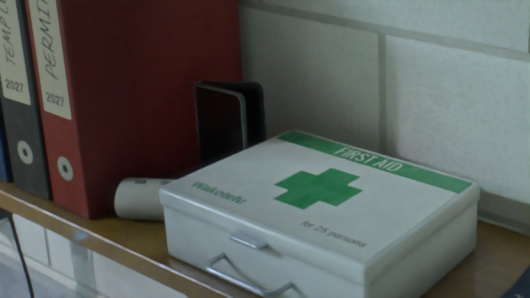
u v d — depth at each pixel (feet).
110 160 2.792
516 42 2.618
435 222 2.359
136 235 2.675
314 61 3.135
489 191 2.826
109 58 2.719
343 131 3.142
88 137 2.700
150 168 2.949
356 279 2.096
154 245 2.615
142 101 2.868
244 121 2.840
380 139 3.058
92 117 2.700
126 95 2.804
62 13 2.546
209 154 2.967
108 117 2.755
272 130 3.364
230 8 3.161
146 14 2.820
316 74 3.146
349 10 2.973
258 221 2.294
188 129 3.077
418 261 2.318
